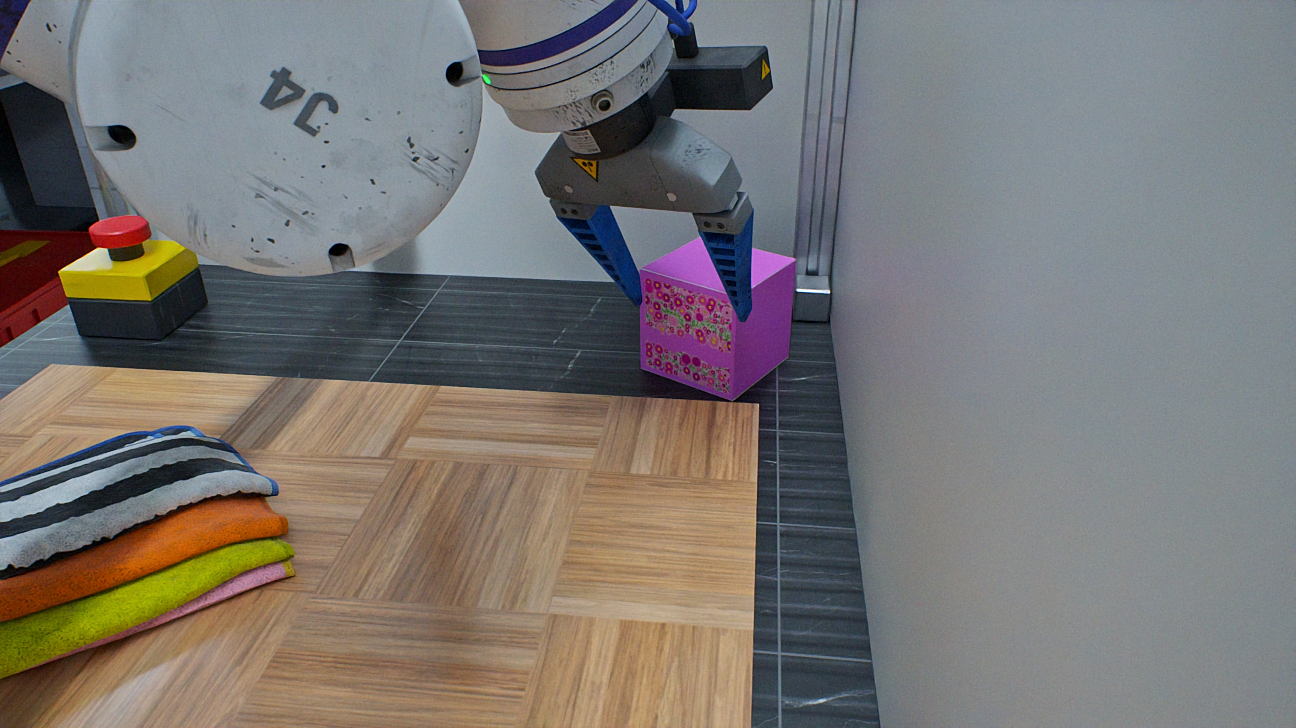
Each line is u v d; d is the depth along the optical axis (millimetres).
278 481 538
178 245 725
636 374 650
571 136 487
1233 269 122
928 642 299
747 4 673
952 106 305
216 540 455
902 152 405
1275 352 111
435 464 552
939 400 301
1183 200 137
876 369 451
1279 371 110
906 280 377
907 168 389
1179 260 137
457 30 243
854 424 529
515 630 433
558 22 409
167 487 477
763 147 721
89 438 579
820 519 507
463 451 564
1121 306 158
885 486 405
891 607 373
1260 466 113
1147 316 147
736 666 413
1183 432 133
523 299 761
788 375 647
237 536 460
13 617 411
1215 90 129
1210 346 127
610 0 414
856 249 565
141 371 655
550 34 412
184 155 228
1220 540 121
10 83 1278
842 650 423
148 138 223
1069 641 174
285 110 232
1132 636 147
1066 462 181
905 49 411
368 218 253
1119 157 162
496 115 734
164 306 701
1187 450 132
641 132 489
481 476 541
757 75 507
